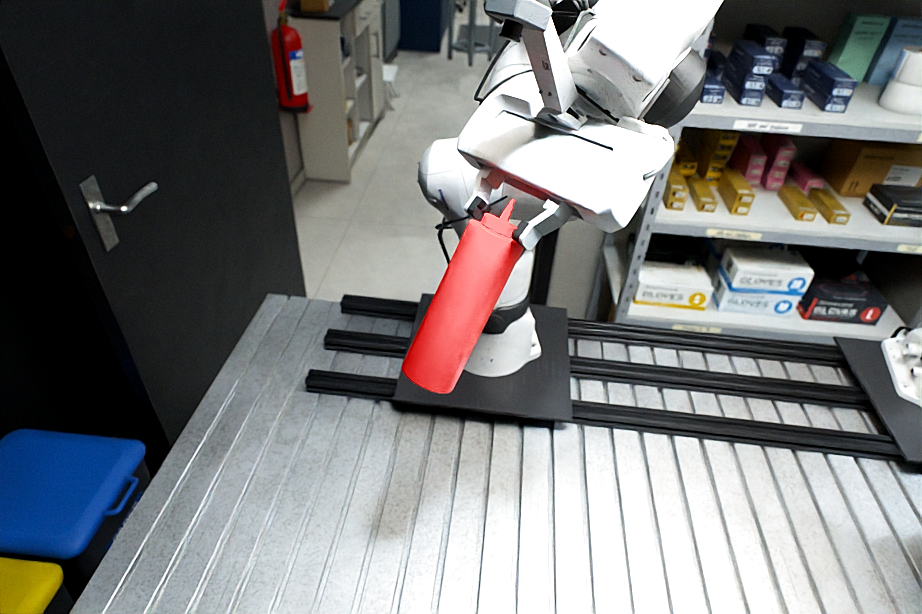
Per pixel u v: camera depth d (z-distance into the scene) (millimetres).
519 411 937
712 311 1807
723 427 936
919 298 1776
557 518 830
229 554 769
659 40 478
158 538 782
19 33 922
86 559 1218
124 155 1201
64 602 1163
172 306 1440
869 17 1484
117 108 1165
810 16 1621
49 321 1541
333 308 1201
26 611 1068
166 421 1470
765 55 1355
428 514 826
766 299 1761
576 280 2246
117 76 1155
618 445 937
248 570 762
